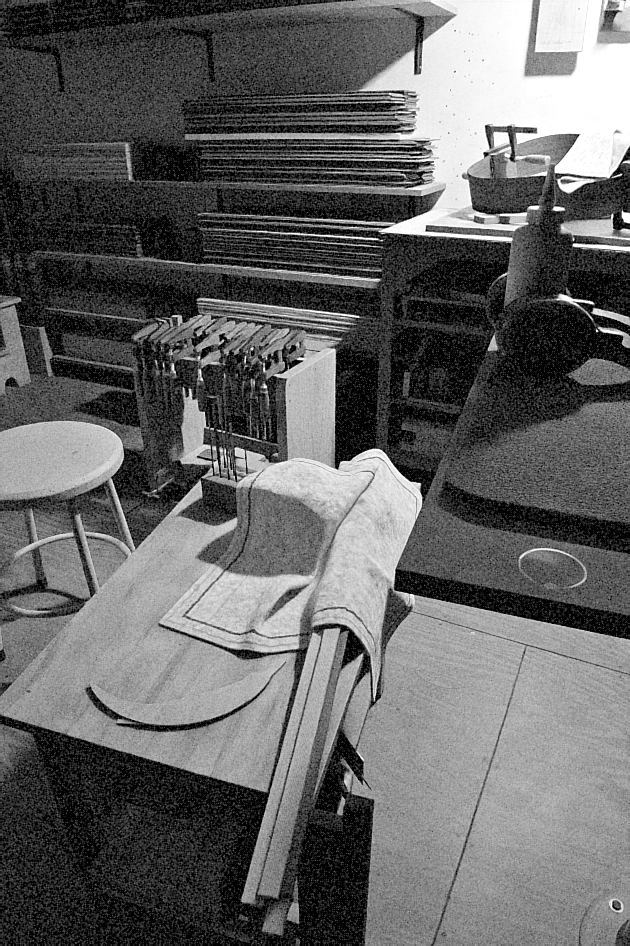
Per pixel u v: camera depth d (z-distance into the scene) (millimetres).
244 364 1716
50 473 1306
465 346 2462
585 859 1060
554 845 1084
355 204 2412
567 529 480
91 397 2888
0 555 1846
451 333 2465
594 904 987
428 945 950
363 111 2001
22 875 1046
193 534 1108
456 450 595
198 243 2522
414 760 1242
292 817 638
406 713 1342
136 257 2645
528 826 1116
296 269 2335
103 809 1155
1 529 1964
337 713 772
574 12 1819
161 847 952
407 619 1595
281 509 1021
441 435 1984
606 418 623
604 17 1809
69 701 790
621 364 757
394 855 1077
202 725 758
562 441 580
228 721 763
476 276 2000
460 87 2086
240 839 899
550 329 670
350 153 2075
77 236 2734
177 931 972
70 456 1372
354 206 2417
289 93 2195
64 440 1441
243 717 768
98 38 2395
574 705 1350
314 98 2042
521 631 1551
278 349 1713
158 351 1840
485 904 1002
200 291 2886
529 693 1382
